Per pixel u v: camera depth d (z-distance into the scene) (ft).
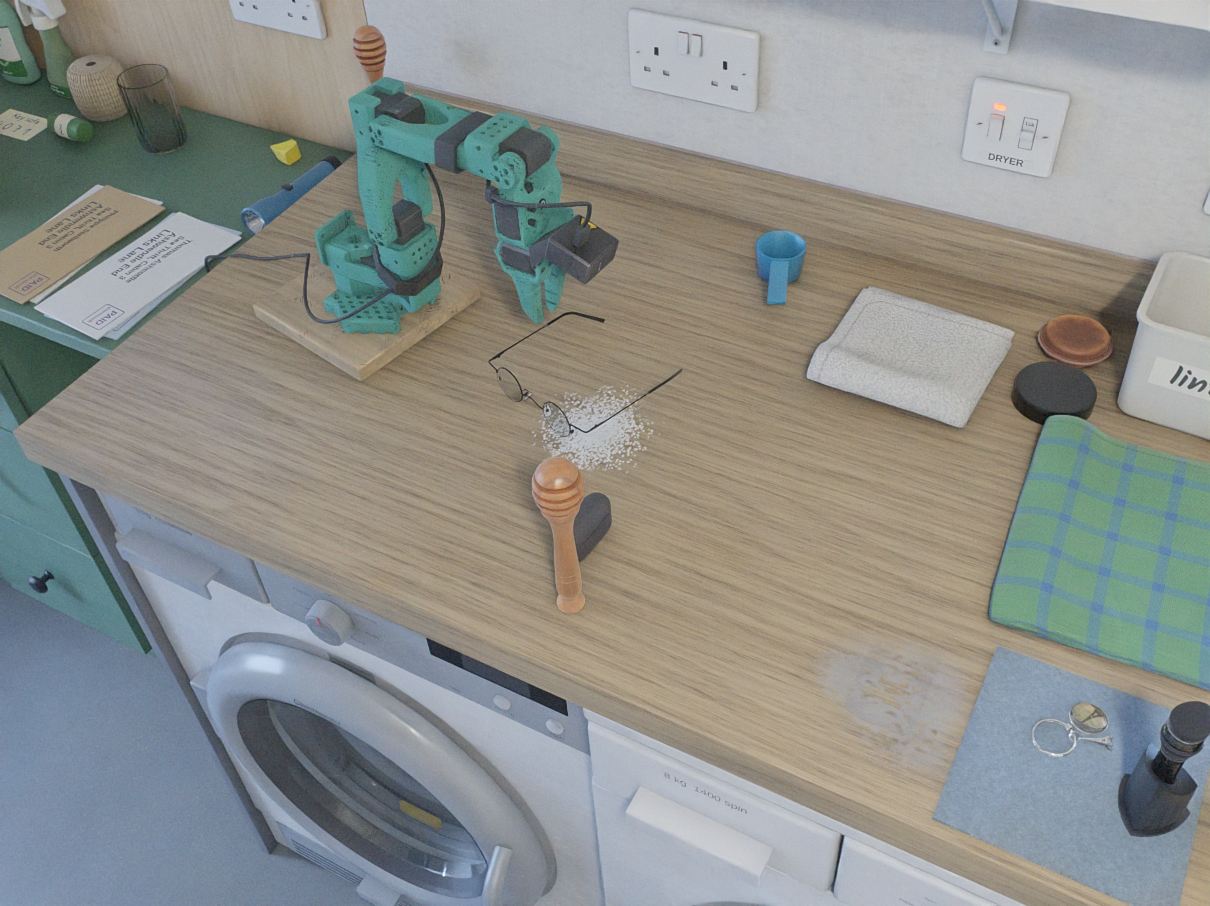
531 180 3.197
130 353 3.973
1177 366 3.321
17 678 6.713
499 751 3.814
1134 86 3.401
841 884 3.080
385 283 3.749
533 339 3.919
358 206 4.525
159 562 3.941
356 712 3.859
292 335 3.954
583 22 4.173
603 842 3.688
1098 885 2.536
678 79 4.099
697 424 3.598
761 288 4.048
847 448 3.496
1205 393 3.329
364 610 3.590
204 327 4.051
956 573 3.152
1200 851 2.586
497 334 3.946
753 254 4.185
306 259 4.130
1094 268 3.764
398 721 3.846
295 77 5.068
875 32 3.673
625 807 3.446
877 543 3.238
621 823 3.531
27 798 6.176
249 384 3.832
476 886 4.462
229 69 5.240
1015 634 3.007
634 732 3.108
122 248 4.753
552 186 3.221
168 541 3.986
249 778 5.356
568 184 4.559
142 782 6.207
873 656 2.982
